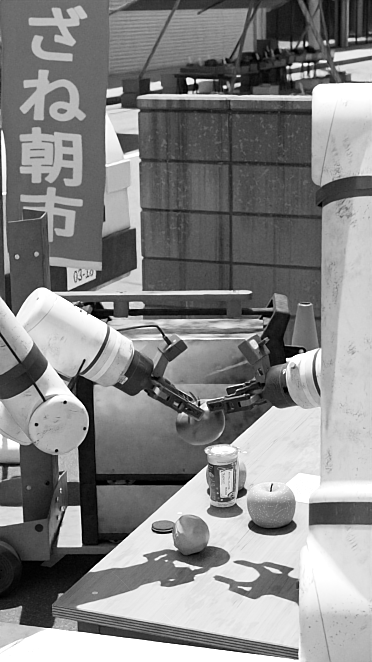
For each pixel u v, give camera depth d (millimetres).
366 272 1584
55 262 4979
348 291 1590
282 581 2173
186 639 2021
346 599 1500
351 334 1577
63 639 1918
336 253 1612
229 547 2313
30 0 4769
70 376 2185
